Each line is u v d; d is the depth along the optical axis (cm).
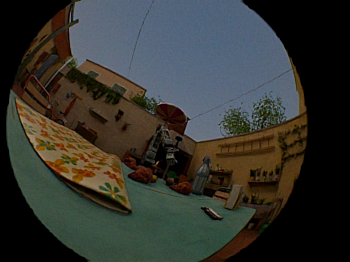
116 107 307.8
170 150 74.9
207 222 11.6
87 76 277.1
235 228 5.5
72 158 16.4
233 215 13.5
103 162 29.5
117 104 311.3
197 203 28.1
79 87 264.5
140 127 324.2
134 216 10.1
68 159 14.1
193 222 11.8
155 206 17.1
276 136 88.2
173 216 13.9
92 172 15.0
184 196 36.4
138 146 306.9
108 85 634.6
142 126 327.7
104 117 273.9
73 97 249.6
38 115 13.9
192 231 8.2
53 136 16.4
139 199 18.0
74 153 20.2
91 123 263.9
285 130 60.0
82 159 21.0
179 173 279.9
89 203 7.6
